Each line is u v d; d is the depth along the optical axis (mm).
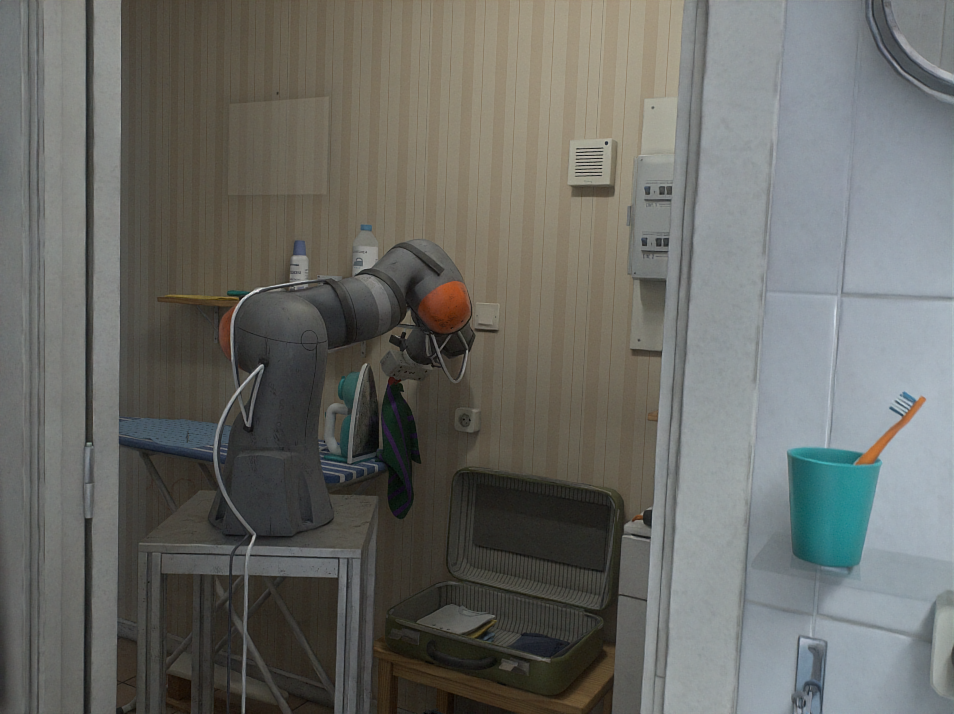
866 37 650
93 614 1243
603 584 2257
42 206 1116
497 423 2484
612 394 2313
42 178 1113
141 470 3203
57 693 1189
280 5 2772
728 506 706
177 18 2988
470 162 2478
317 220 2751
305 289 1768
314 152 2741
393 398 2464
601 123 2286
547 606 2320
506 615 2383
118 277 1228
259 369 1575
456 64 2482
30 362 1140
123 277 3191
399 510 2485
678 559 728
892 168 647
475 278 2491
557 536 2389
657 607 754
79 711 1236
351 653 1560
